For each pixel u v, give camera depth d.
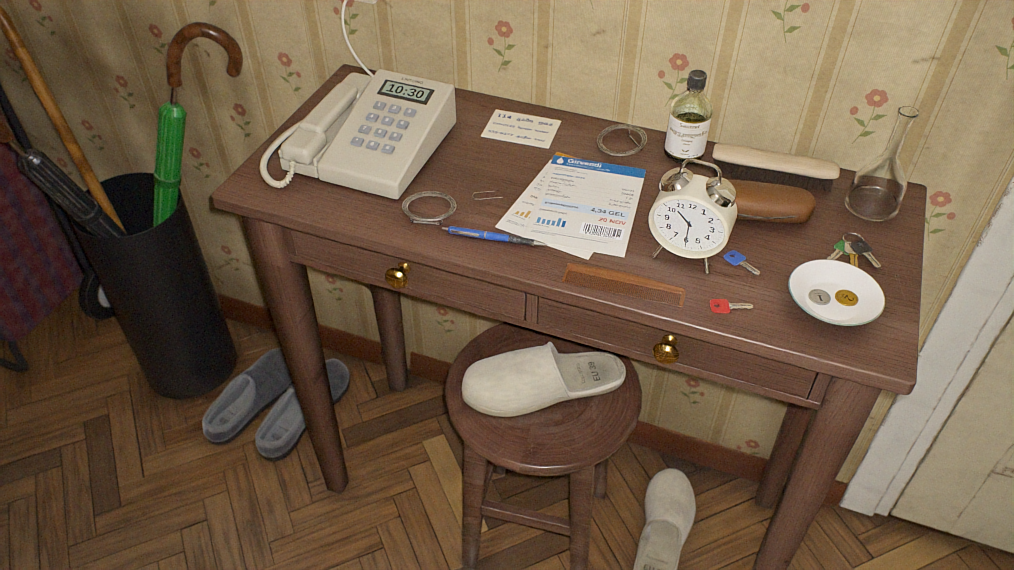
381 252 1.107
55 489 1.726
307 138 1.167
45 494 1.718
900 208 1.143
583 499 1.361
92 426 1.836
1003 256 1.201
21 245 1.784
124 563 1.613
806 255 1.077
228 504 1.700
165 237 1.600
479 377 1.305
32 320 1.863
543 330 1.156
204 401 1.883
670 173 0.995
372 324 1.885
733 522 1.674
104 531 1.660
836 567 1.609
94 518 1.682
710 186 0.973
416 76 1.377
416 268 1.162
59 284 1.909
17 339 1.847
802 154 1.218
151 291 1.652
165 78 1.596
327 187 1.174
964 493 1.563
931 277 1.279
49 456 1.782
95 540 1.646
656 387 1.676
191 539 1.647
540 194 1.161
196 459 1.776
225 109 1.593
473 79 1.340
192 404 1.878
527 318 1.151
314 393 1.473
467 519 1.495
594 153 1.232
